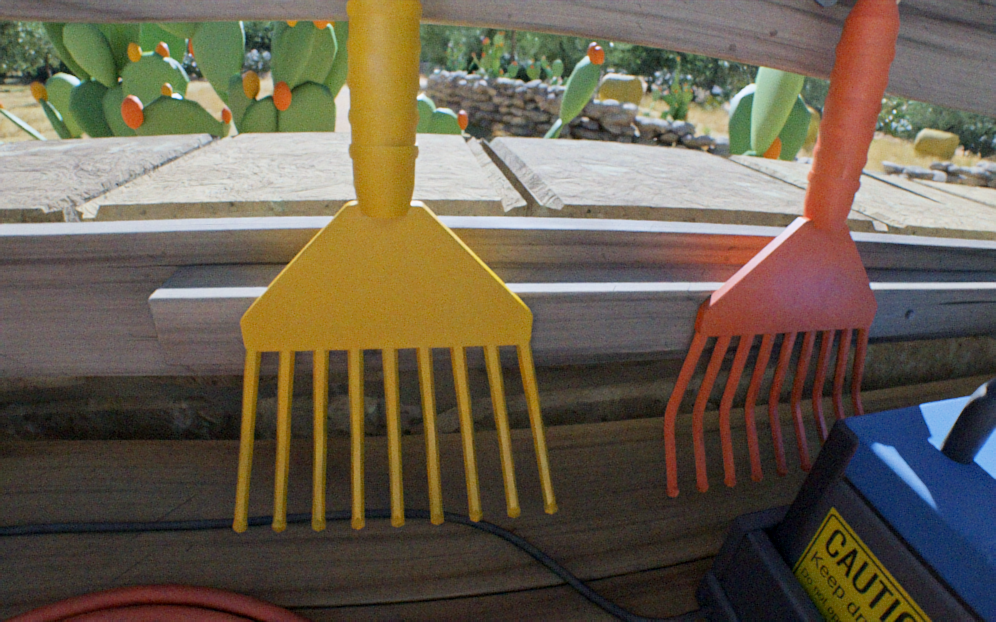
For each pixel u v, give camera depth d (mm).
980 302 328
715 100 24404
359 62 174
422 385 247
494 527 324
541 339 261
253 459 363
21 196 339
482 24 223
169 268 245
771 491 373
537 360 319
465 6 217
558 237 282
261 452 371
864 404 489
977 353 613
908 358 582
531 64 9435
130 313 251
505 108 8159
